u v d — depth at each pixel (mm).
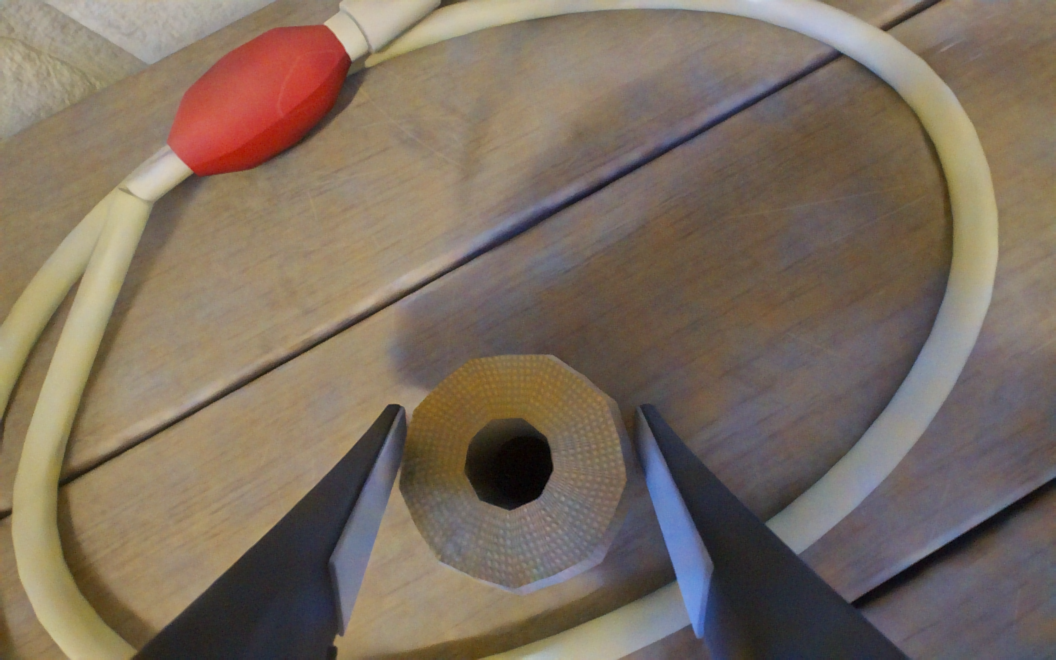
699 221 187
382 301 193
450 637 160
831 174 187
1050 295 170
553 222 192
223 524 175
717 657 88
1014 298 170
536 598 160
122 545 176
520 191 196
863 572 154
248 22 230
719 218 187
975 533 158
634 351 177
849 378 169
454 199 198
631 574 160
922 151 186
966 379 165
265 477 178
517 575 121
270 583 86
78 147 221
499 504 132
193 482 179
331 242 198
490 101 208
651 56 206
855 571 154
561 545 121
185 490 179
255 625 78
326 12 227
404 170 203
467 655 158
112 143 220
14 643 171
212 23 235
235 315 194
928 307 172
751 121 196
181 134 178
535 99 206
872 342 171
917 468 160
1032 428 160
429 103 210
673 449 124
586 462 125
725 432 168
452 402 132
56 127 224
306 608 83
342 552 95
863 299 175
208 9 230
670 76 203
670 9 211
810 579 86
